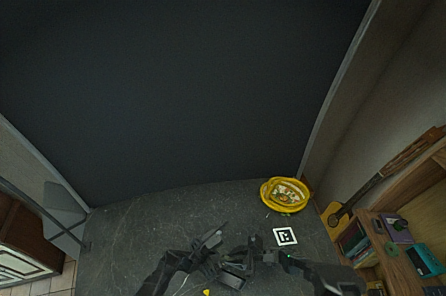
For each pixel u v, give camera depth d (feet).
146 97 1.580
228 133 2.134
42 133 1.711
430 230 2.379
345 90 2.908
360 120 3.180
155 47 1.333
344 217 3.804
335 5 1.363
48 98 1.509
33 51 1.337
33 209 4.462
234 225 2.705
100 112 1.628
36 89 1.469
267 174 2.933
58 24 1.261
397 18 2.508
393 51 2.712
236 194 2.903
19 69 1.398
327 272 1.010
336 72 1.616
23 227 4.203
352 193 3.906
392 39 2.623
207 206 2.841
